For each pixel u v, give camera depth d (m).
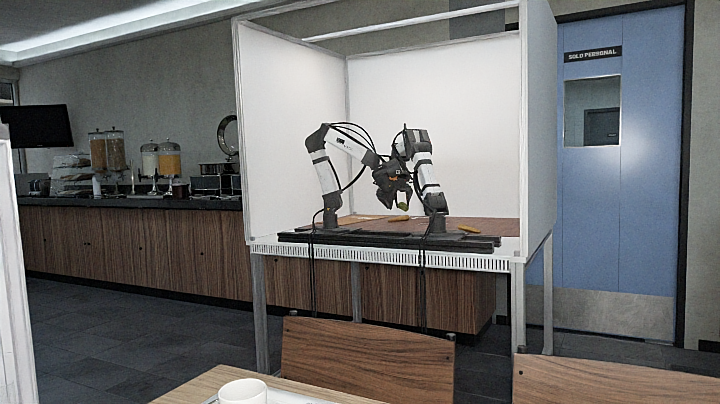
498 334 3.234
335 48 3.827
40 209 5.168
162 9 4.596
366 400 0.943
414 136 1.924
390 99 2.759
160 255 4.308
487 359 2.846
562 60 3.100
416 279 3.128
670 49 2.819
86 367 2.947
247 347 3.170
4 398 1.162
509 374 2.642
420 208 2.745
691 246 2.826
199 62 4.545
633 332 3.070
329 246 1.899
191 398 0.978
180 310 4.036
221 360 2.976
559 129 3.153
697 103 2.740
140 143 5.071
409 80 2.693
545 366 0.941
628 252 3.036
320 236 1.930
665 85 2.849
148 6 4.495
